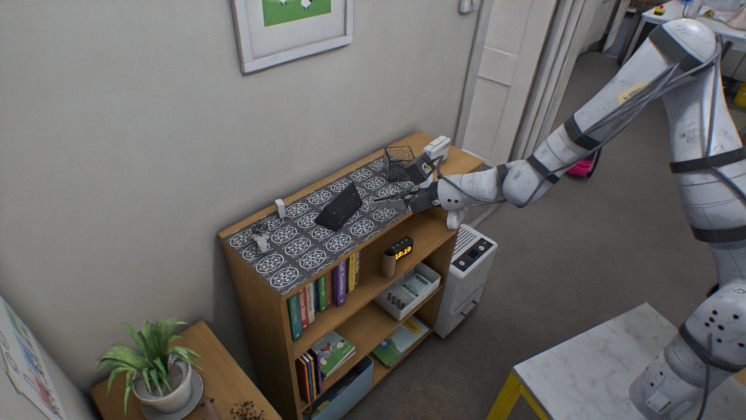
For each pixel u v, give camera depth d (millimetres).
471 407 1751
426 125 1552
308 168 1200
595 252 2506
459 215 912
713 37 548
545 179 741
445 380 1841
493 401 1774
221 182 1002
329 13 976
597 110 660
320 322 1213
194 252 1047
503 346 1984
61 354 912
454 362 1911
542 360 876
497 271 2359
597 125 654
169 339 873
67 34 646
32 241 756
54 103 678
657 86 594
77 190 771
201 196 980
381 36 1152
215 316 1221
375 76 1215
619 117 644
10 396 497
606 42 5328
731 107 4246
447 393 1795
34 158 695
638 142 3587
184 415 941
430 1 1228
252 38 866
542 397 813
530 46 2303
